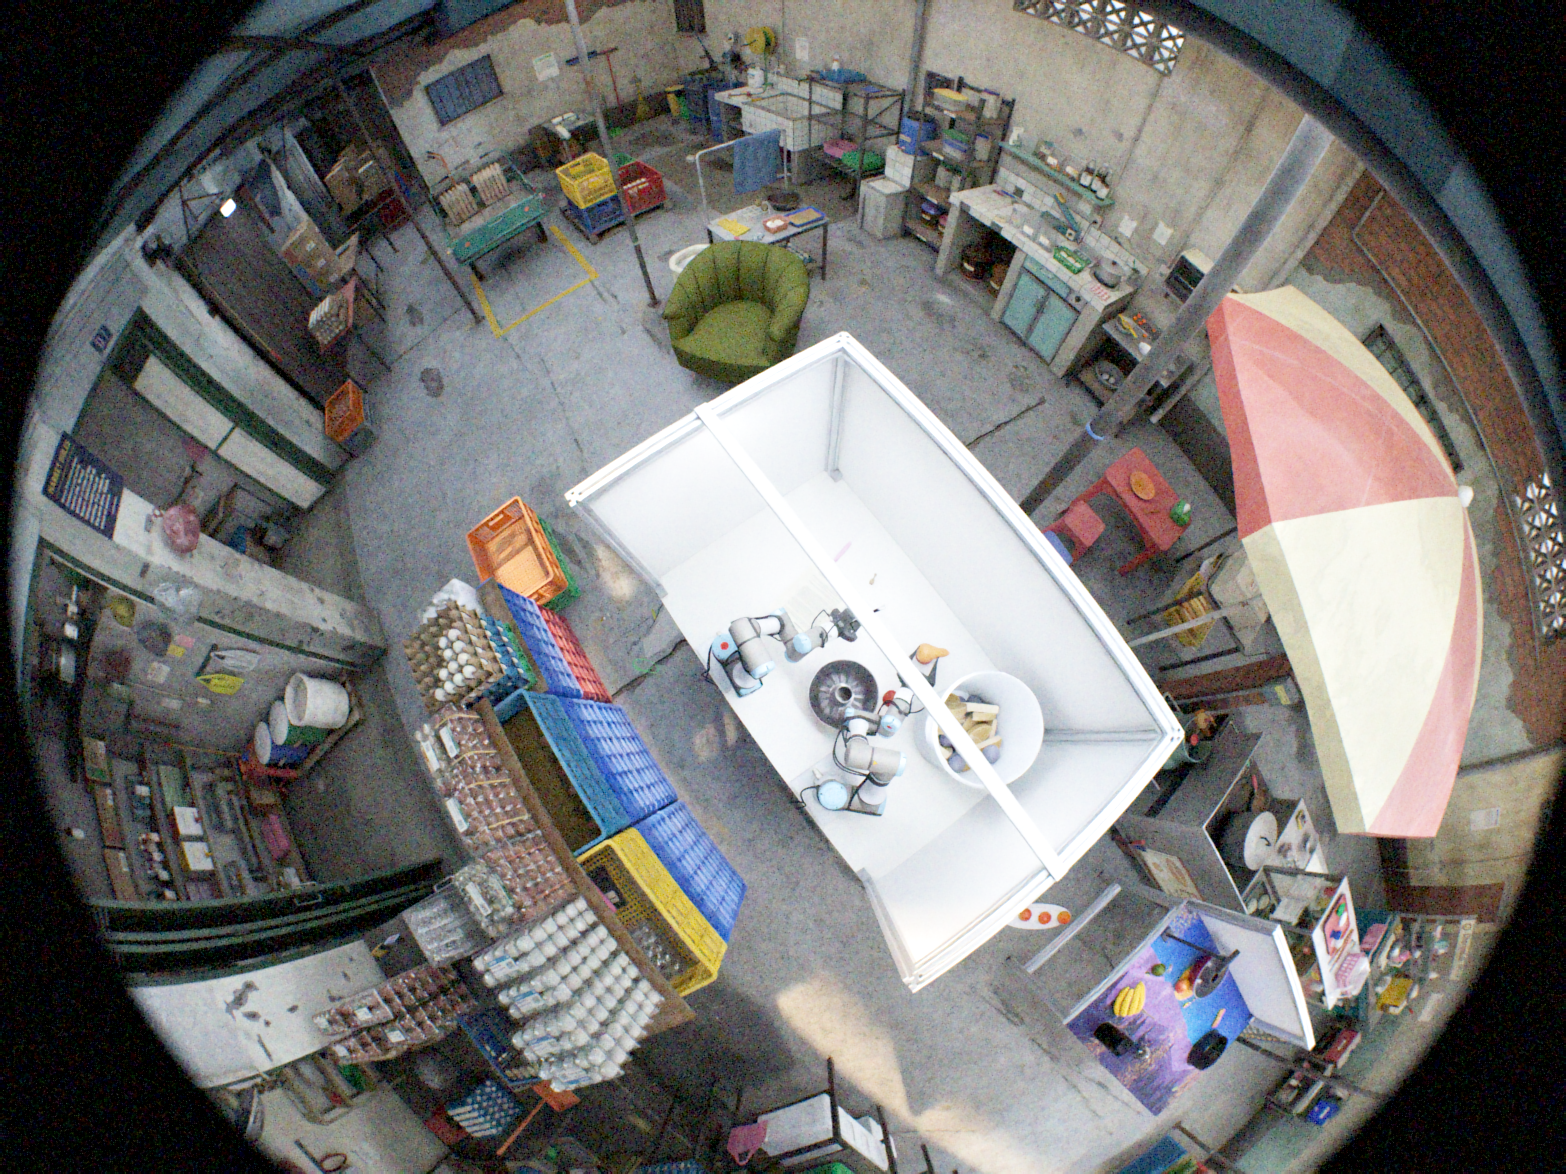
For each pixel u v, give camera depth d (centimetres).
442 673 134.4
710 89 381.3
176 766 121.3
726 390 311.0
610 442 300.0
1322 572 55.3
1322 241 107.0
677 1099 170.0
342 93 93.0
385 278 398.8
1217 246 175.4
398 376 334.3
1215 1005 114.7
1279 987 82.6
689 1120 150.9
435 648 140.8
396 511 289.0
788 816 231.5
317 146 294.5
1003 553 129.2
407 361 339.7
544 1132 129.0
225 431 173.2
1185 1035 111.3
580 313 341.8
